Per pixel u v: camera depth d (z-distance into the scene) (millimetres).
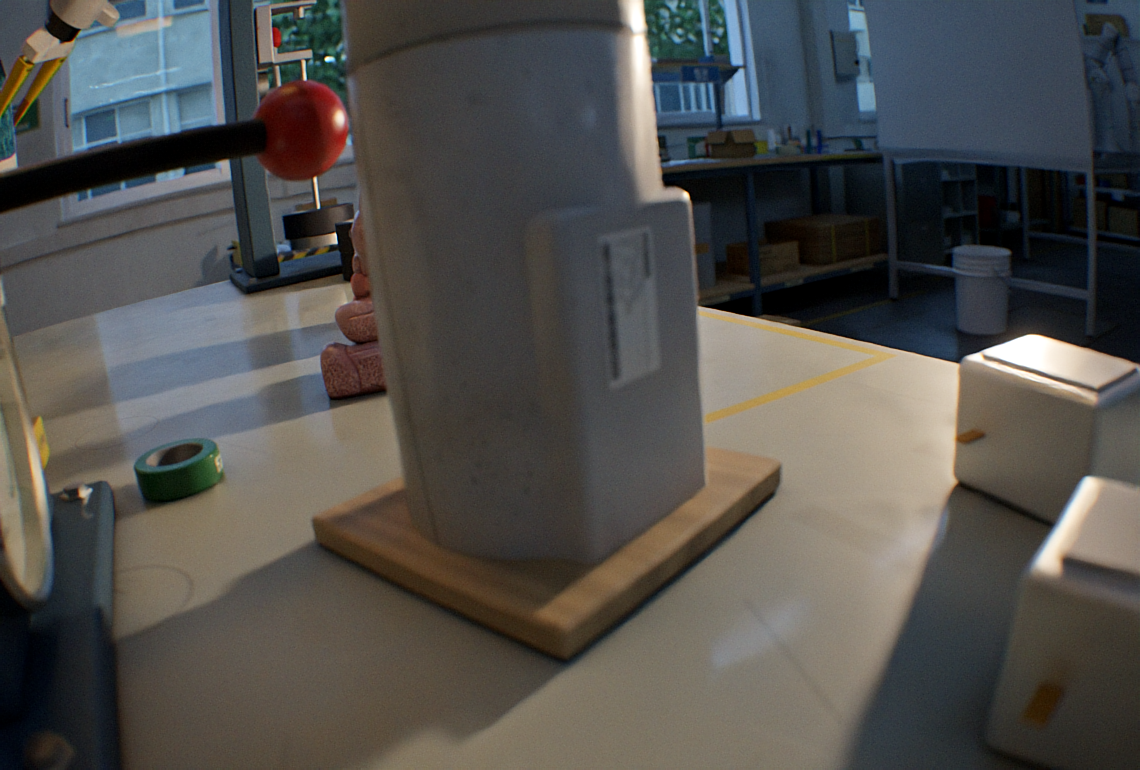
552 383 207
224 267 3192
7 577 147
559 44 190
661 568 220
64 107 2719
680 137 4220
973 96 3227
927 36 3339
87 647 179
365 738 168
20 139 2558
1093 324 2995
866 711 157
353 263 452
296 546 268
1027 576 123
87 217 2798
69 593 208
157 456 337
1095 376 206
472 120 191
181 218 3025
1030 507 222
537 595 205
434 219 201
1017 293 3992
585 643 197
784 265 3977
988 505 237
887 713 155
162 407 466
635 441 226
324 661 199
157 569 254
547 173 197
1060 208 6059
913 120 3587
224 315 792
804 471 286
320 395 452
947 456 279
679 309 235
